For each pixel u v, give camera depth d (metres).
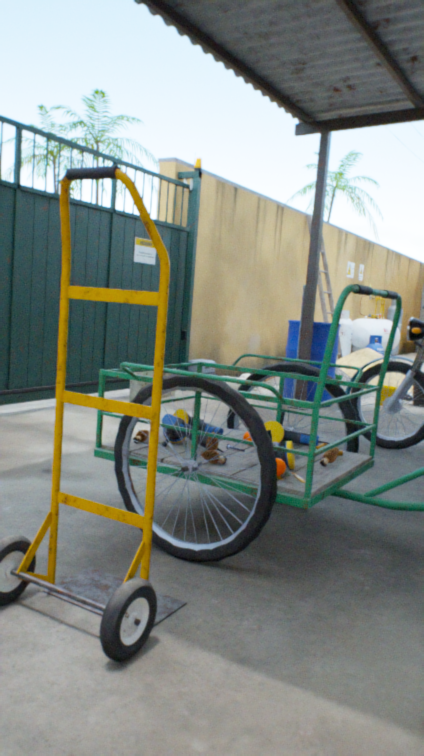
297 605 1.925
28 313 4.517
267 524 2.613
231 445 2.626
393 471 3.661
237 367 2.932
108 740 1.285
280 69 4.503
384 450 4.206
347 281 10.754
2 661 1.525
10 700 1.385
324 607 1.926
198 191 5.997
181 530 2.471
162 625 1.747
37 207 4.465
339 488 2.279
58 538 2.299
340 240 10.202
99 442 2.453
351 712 1.434
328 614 1.884
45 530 1.831
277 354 8.633
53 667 1.516
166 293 1.600
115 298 1.687
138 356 5.711
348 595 2.020
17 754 1.228
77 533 2.359
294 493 2.061
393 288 13.352
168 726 1.340
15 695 1.403
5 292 4.316
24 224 4.384
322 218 5.493
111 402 1.717
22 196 4.338
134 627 1.562
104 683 1.469
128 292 1.663
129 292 1.662
